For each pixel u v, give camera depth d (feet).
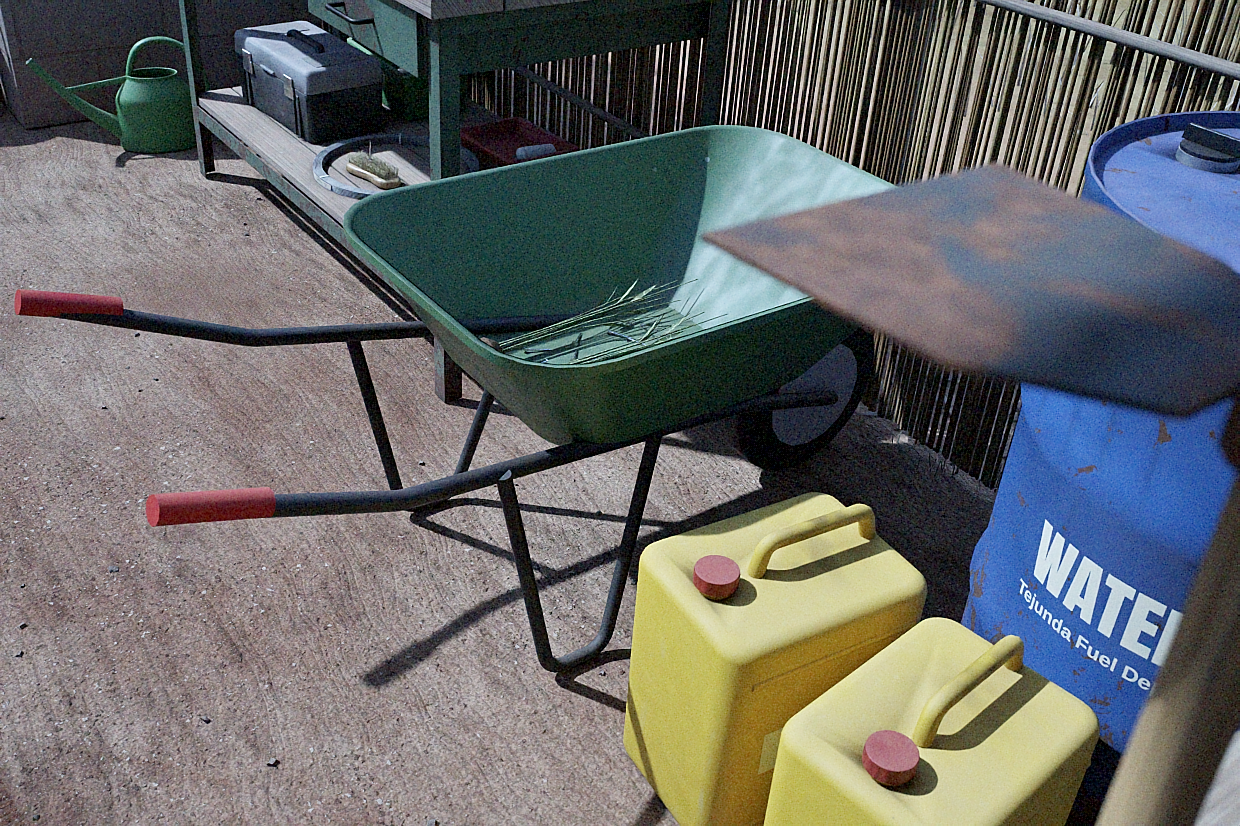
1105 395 1.076
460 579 6.647
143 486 7.161
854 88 7.563
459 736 5.724
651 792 5.513
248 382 8.158
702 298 7.020
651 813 5.416
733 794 5.019
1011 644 4.477
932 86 7.035
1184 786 1.263
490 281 6.600
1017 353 1.129
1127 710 4.551
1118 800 1.328
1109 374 1.106
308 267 9.614
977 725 4.366
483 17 6.906
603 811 5.410
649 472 5.909
